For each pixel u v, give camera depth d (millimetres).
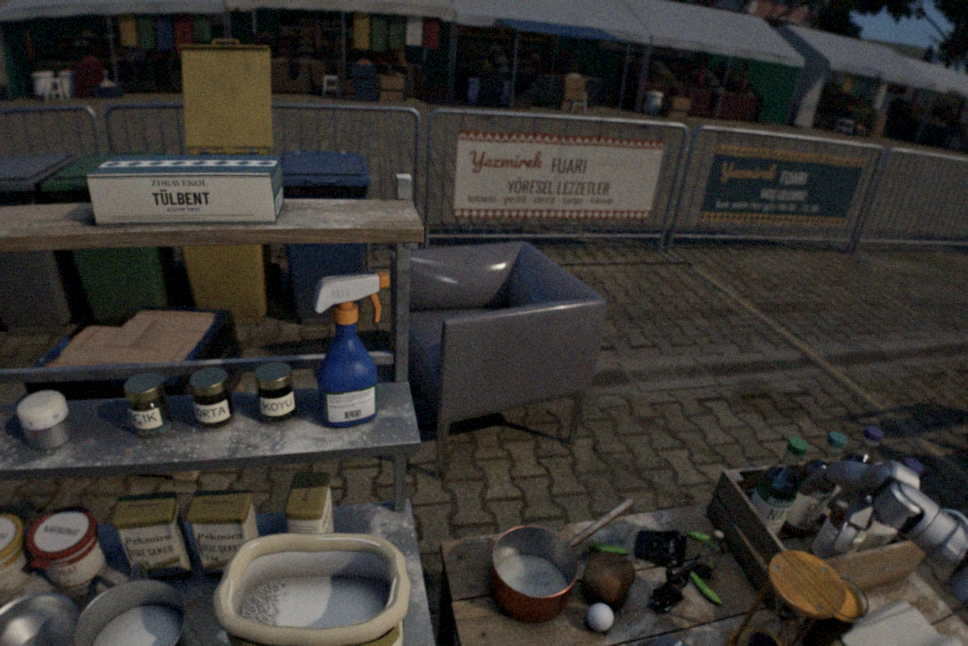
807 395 2994
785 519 1062
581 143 4229
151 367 793
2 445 678
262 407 761
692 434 2613
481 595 919
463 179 4164
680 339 3453
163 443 721
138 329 2177
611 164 4371
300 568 699
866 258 5307
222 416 745
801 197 4905
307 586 698
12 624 717
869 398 2979
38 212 616
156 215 592
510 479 2263
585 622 886
